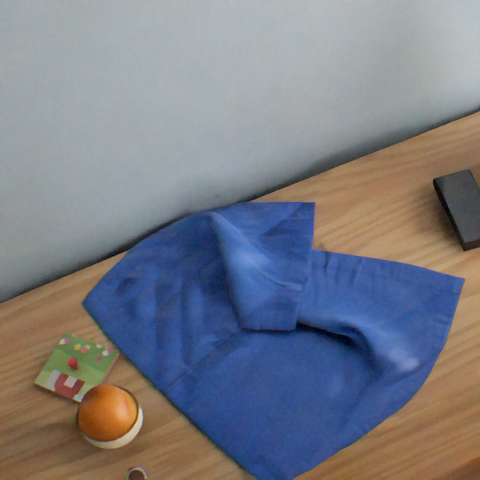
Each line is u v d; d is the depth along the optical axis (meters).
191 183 1.155
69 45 0.944
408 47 1.188
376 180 1.204
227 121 1.121
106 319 1.060
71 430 0.960
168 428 0.965
